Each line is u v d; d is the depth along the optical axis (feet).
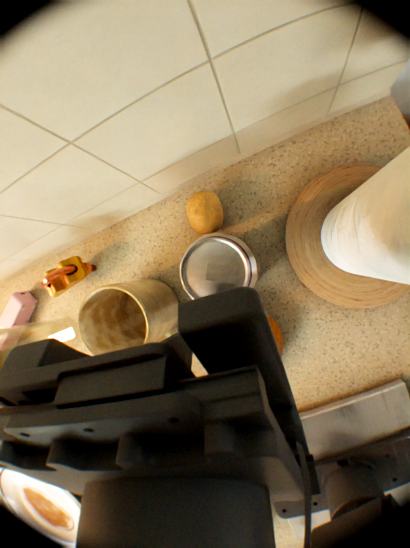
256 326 0.199
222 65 0.533
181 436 0.185
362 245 0.531
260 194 1.037
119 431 0.179
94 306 0.949
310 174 0.991
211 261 0.696
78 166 0.693
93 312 0.954
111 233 1.197
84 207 0.948
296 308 1.025
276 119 0.857
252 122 0.822
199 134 0.778
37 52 0.346
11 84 0.378
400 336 0.938
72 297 1.262
